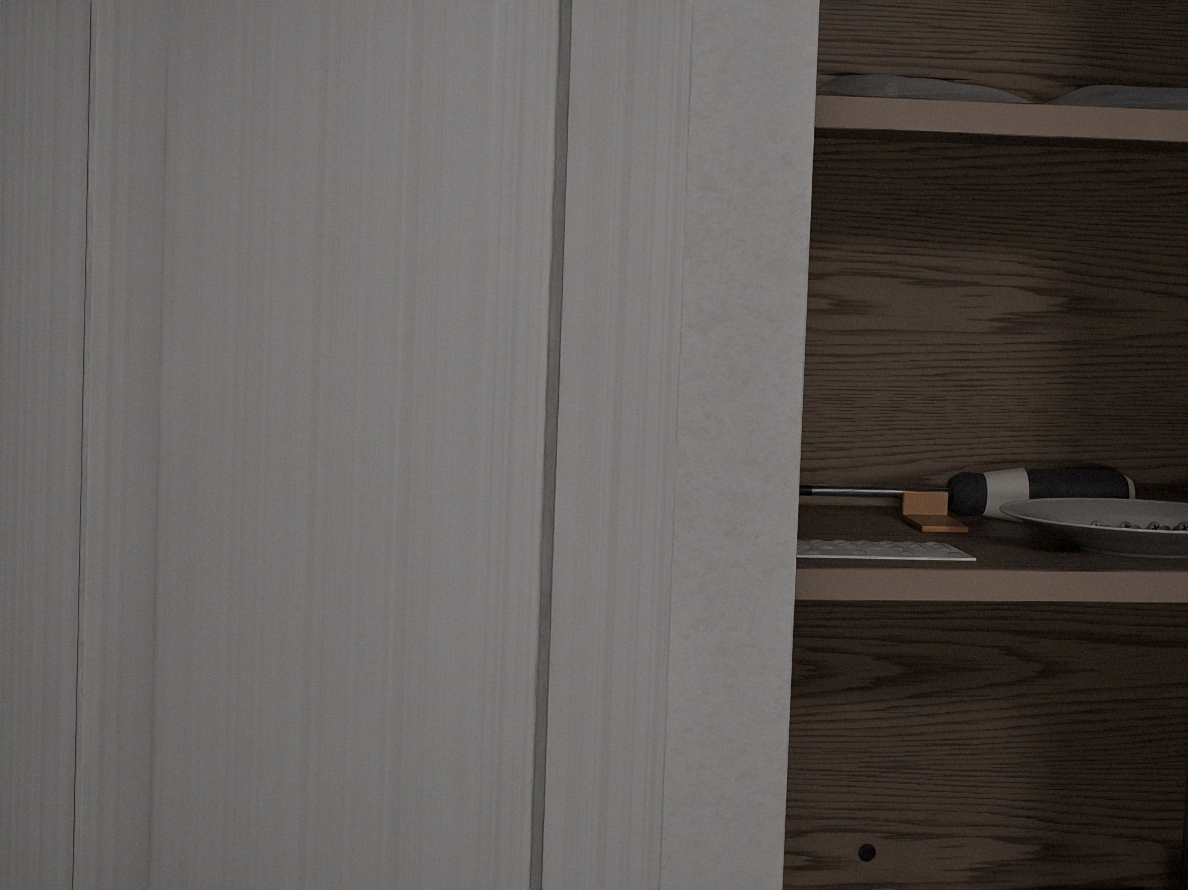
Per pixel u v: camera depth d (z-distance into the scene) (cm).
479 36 134.9
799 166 140.5
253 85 133.0
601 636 138.5
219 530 134.6
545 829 138.8
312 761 136.4
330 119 133.9
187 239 133.1
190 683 135.0
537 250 137.1
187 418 133.8
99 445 134.0
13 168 131.2
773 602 142.2
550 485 137.8
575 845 139.2
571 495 137.6
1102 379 176.7
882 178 172.9
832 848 176.1
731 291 140.4
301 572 135.5
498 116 135.6
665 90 136.7
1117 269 176.3
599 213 136.6
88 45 131.3
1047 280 175.5
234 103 132.9
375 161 134.4
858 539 157.3
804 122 140.3
